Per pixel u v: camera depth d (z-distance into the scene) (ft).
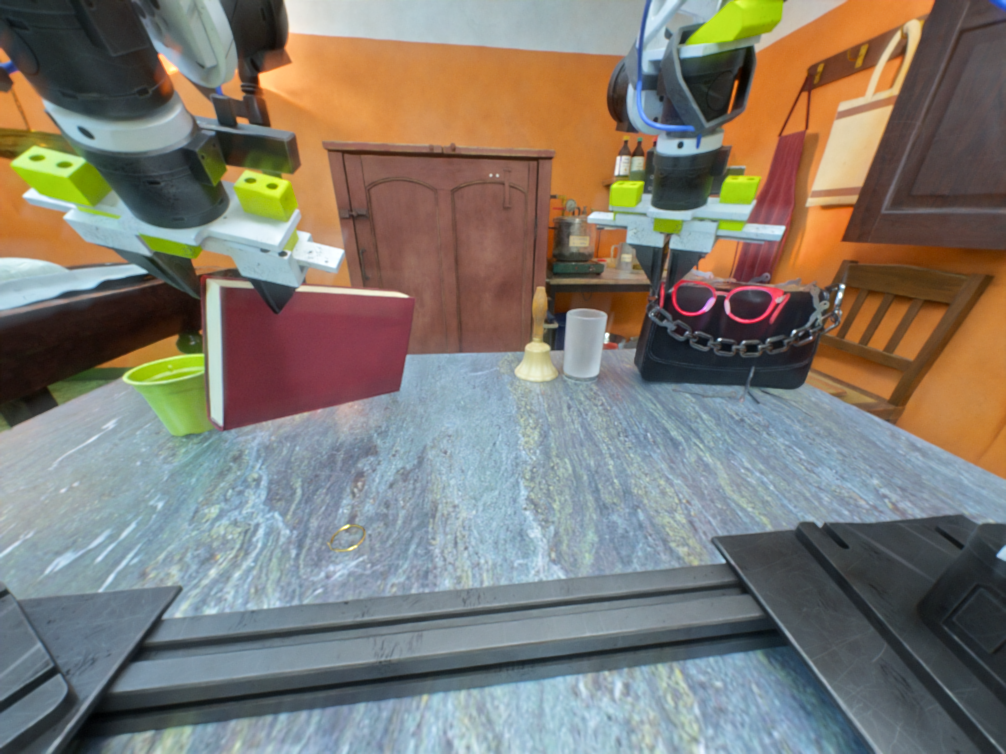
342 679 0.651
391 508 1.158
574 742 0.647
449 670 0.701
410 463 1.371
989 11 2.786
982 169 2.989
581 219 6.151
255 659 0.644
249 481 1.264
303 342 1.235
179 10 0.589
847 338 4.681
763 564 0.818
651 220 1.270
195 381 1.436
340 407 1.761
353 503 1.175
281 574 0.940
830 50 4.774
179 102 0.661
